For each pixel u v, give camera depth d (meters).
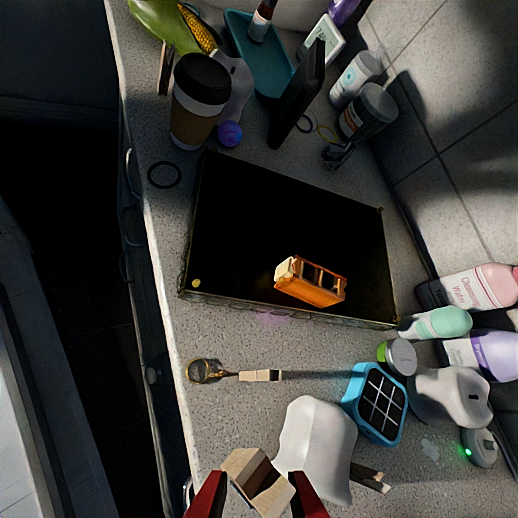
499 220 0.424
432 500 0.363
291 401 0.333
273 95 0.486
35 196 1.088
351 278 0.399
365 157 0.572
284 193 0.403
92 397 0.944
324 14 0.540
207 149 0.375
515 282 0.374
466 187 0.456
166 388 0.586
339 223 0.428
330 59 0.554
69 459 0.759
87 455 0.776
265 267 0.347
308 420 0.274
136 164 0.372
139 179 0.364
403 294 0.475
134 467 0.925
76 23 0.899
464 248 0.468
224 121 0.406
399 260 0.502
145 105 0.396
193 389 0.295
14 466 0.290
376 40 0.561
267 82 0.522
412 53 0.504
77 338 0.984
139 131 0.377
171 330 0.307
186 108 0.326
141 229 0.634
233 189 0.369
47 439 0.709
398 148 0.547
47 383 0.794
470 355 0.411
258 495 0.074
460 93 0.448
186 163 0.390
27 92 1.056
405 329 0.428
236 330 0.336
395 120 0.545
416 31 0.495
